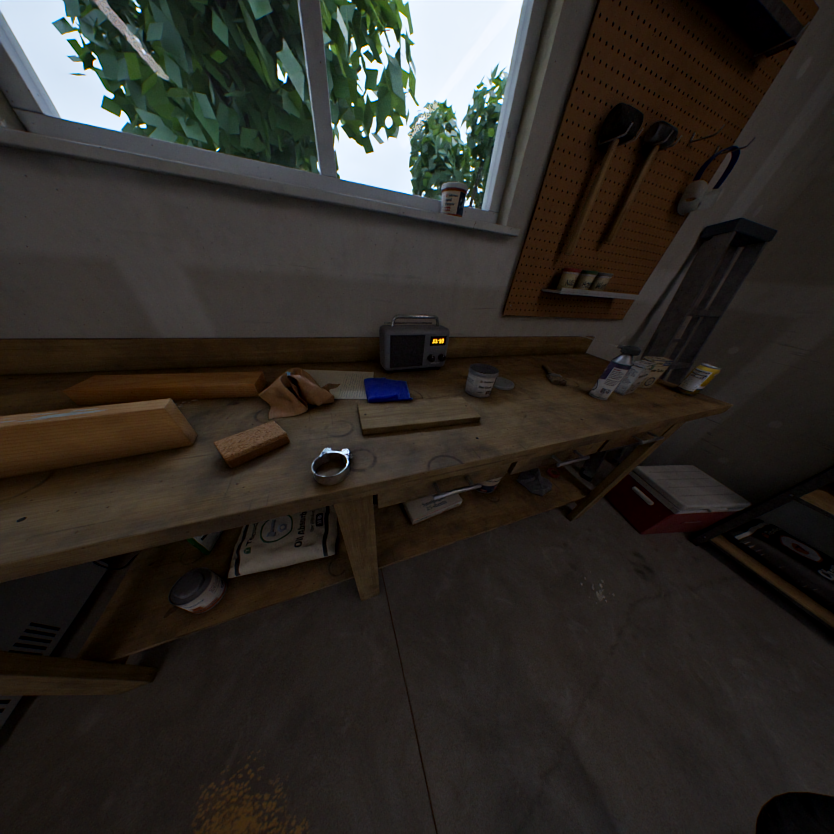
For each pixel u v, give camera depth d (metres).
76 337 0.586
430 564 1.122
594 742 0.726
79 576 0.861
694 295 1.091
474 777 0.657
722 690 0.847
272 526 0.895
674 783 0.677
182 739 0.668
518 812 0.620
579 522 1.393
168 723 0.688
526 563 1.165
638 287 1.099
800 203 1.103
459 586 1.054
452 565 1.127
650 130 0.684
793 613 1.080
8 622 0.677
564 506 1.483
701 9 0.577
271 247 0.602
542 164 0.686
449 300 0.851
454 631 0.920
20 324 0.542
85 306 0.558
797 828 0.362
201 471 0.379
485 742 0.708
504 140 0.666
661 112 0.686
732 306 1.332
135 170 0.465
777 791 0.681
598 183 0.706
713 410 0.782
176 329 0.642
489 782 0.653
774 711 0.814
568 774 0.674
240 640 0.847
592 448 0.757
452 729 0.723
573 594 1.067
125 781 0.609
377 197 0.650
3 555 0.259
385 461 0.435
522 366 0.978
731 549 1.220
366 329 0.816
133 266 0.544
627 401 0.767
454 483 0.588
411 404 0.587
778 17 0.583
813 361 1.133
